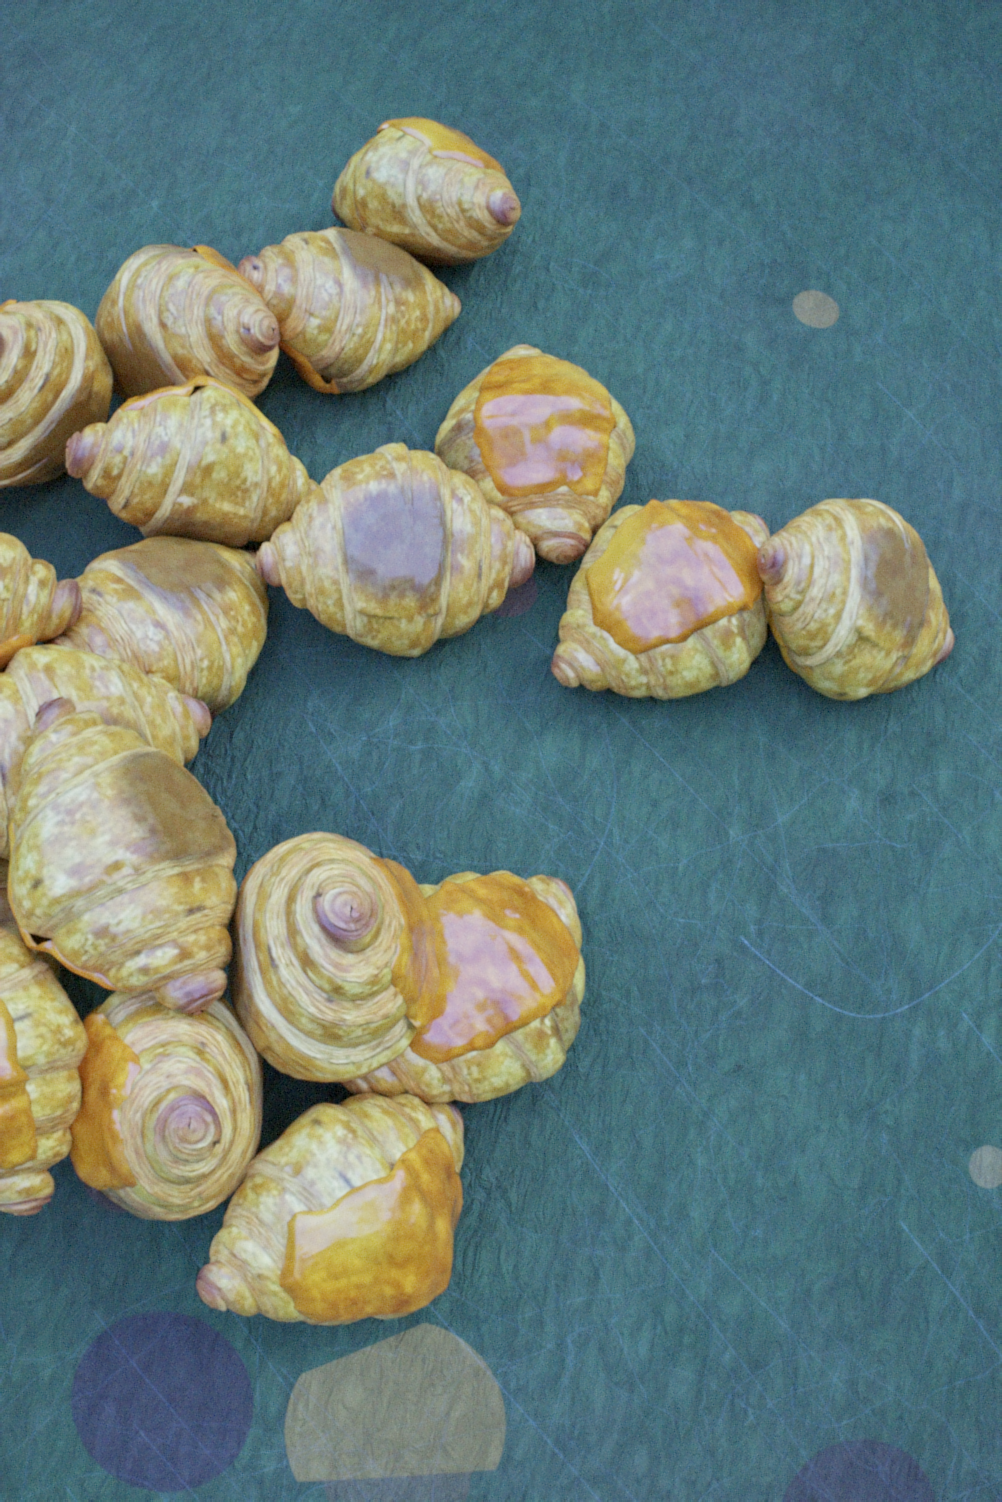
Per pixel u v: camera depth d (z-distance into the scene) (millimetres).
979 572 597
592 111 697
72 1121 421
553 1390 464
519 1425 459
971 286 662
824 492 609
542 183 674
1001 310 657
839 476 613
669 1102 505
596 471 552
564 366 569
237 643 520
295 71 702
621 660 533
